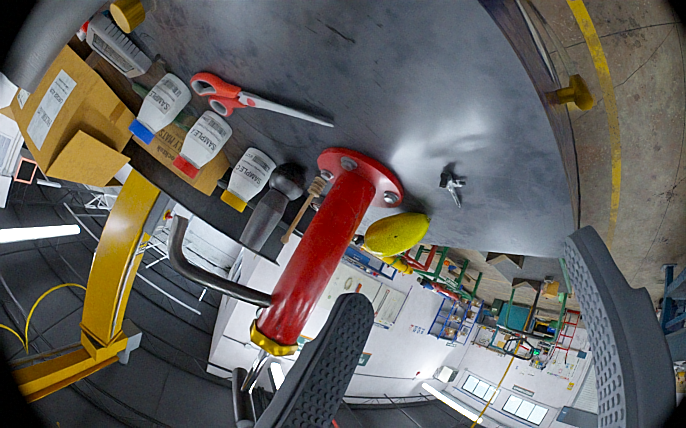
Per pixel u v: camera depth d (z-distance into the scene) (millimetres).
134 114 426
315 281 197
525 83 65
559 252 153
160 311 3425
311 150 246
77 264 1870
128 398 966
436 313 5720
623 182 601
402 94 114
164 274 5108
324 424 60
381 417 3938
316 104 161
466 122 108
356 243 2560
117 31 103
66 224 2111
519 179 119
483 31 57
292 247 3867
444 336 5907
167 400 1508
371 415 3926
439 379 6012
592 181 809
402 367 5113
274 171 295
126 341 979
